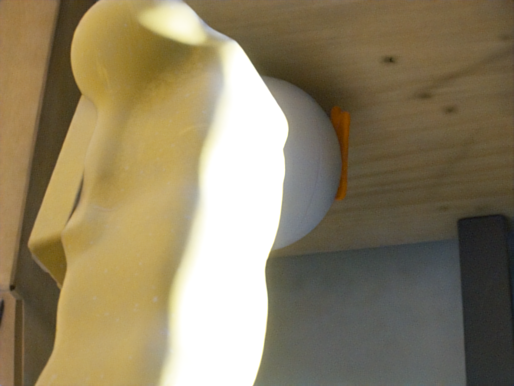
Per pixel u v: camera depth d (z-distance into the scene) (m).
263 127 0.135
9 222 0.317
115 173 0.121
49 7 0.359
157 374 0.095
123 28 0.130
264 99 0.137
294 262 0.587
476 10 0.393
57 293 0.337
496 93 0.438
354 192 0.511
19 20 0.359
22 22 0.359
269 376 0.557
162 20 0.131
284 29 0.409
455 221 0.531
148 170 0.119
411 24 0.403
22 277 0.312
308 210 0.406
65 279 0.112
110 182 0.121
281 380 0.554
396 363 0.540
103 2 0.133
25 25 0.357
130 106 0.129
